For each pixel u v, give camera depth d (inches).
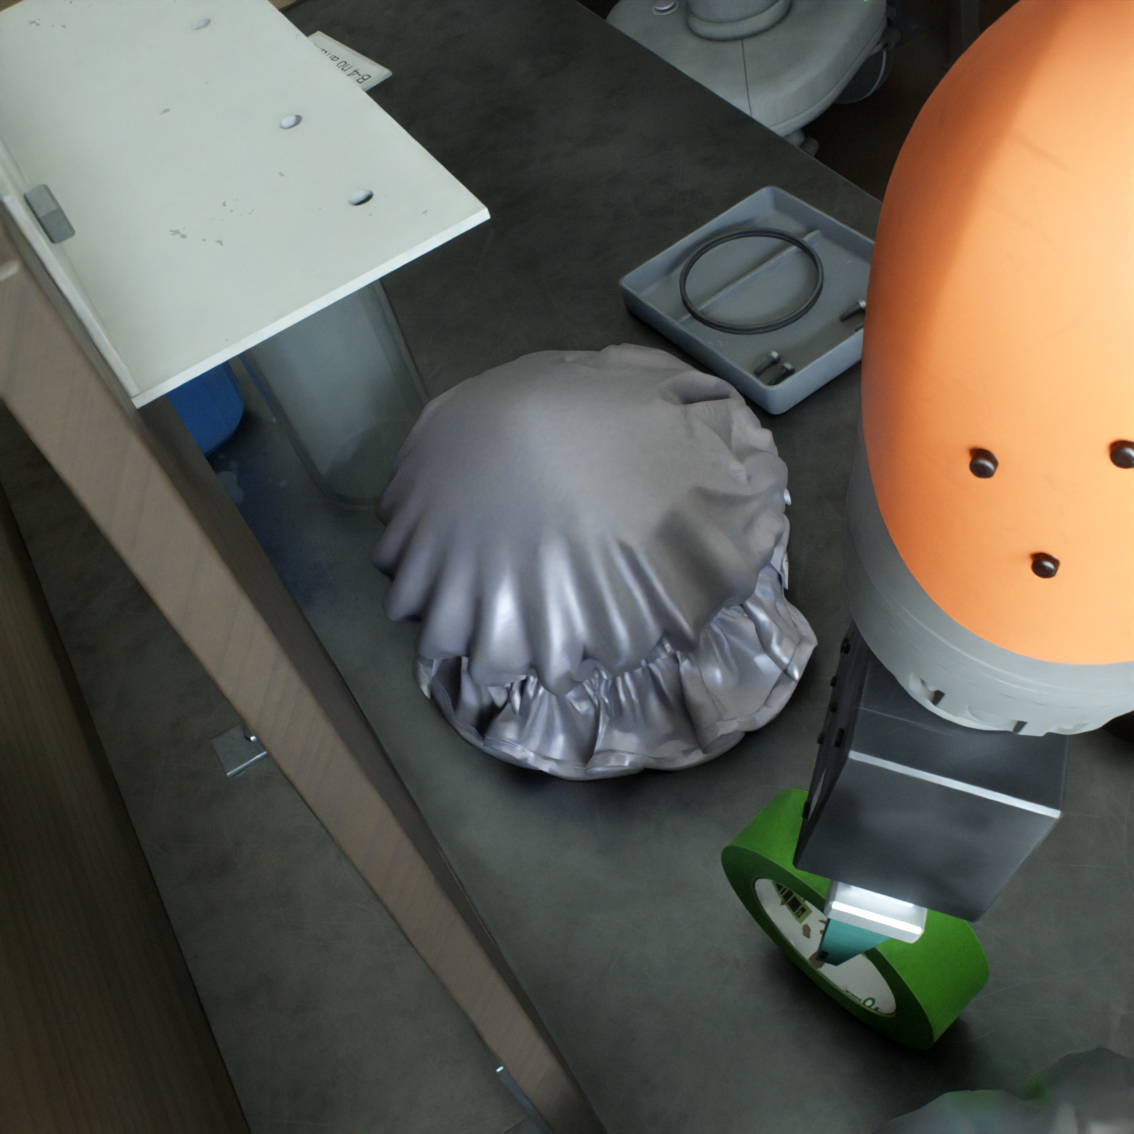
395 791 20.97
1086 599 11.64
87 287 14.31
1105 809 26.07
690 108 44.61
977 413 10.58
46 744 30.14
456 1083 25.74
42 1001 21.01
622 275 39.94
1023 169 9.31
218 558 12.22
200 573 12.20
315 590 34.83
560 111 46.39
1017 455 10.59
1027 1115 17.18
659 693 28.60
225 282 13.75
